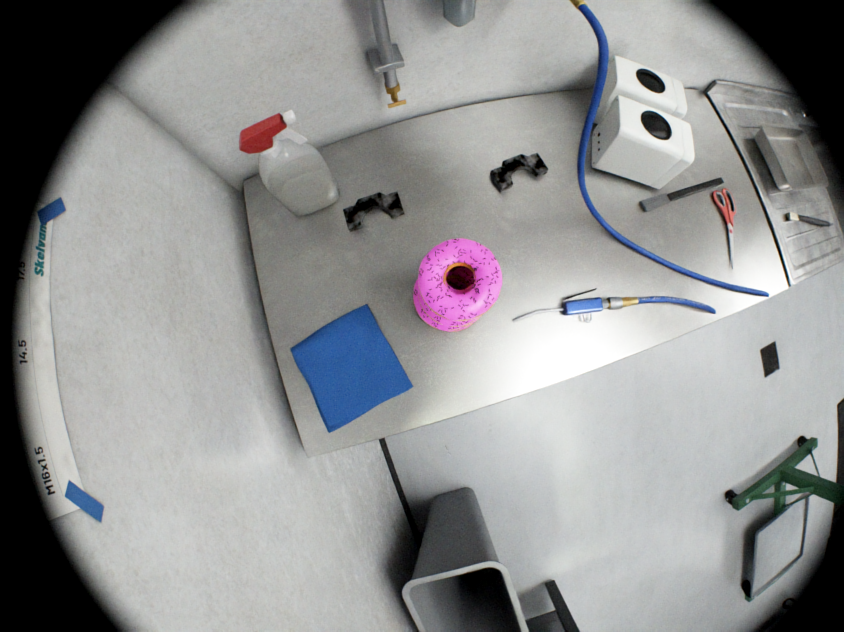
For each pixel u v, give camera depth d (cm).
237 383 59.2
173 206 48.4
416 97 67.0
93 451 24.0
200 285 54.2
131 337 34.7
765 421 161.0
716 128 74.2
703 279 71.6
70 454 20.5
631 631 157.2
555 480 160.4
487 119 73.8
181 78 36.9
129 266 36.0
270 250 72.8
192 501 37.2
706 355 162.2
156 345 39.5
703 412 161.3
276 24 36.1
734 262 72.9
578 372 72.1
